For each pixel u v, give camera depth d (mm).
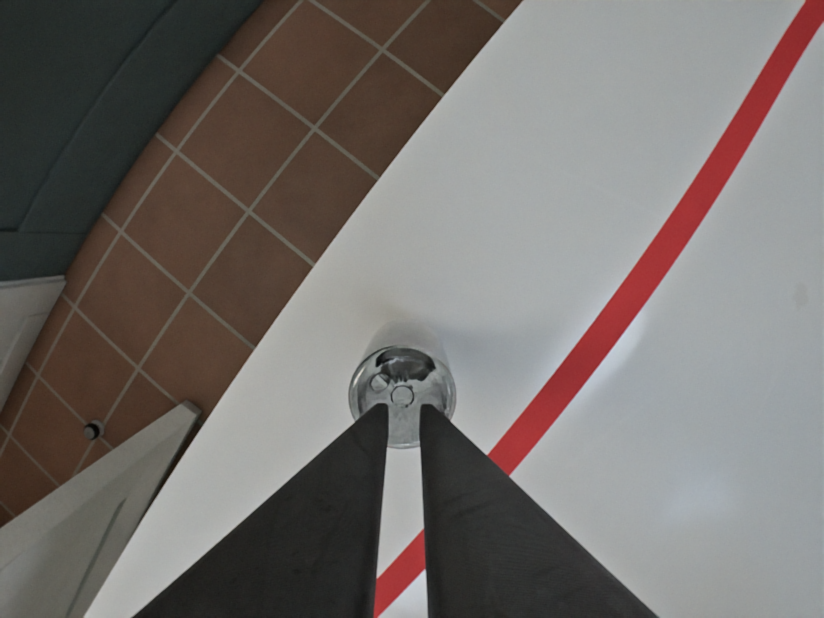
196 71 938
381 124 976
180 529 280
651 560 279
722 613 284
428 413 151
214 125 979
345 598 67
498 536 82
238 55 963
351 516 89
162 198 994
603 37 249
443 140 257
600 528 277
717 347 266
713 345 266
